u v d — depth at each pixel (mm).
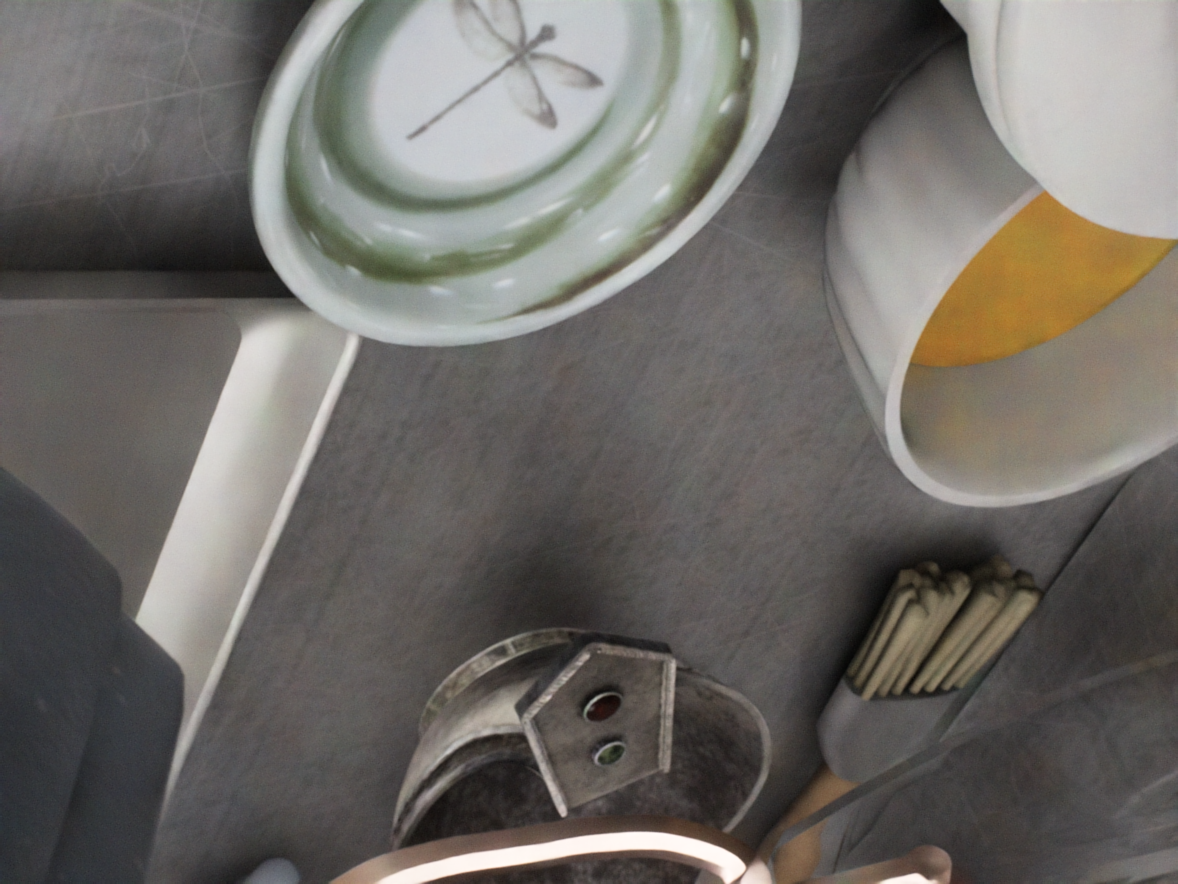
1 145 383
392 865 80
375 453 477
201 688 479
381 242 414
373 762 556
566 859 82
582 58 410
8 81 374
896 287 428
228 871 563
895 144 437
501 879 574
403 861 80
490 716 507
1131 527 606
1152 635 602
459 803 566
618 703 465
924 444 470
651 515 532
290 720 530
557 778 475
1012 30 315
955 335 488
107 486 444
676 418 510
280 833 561
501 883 574
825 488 554
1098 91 329
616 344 484
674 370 498
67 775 60
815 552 572
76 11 370
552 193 427
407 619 521
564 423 495
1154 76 331
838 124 465
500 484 501
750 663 596
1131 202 351
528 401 485
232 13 383
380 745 552
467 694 523
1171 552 596
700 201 427
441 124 406
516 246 428
